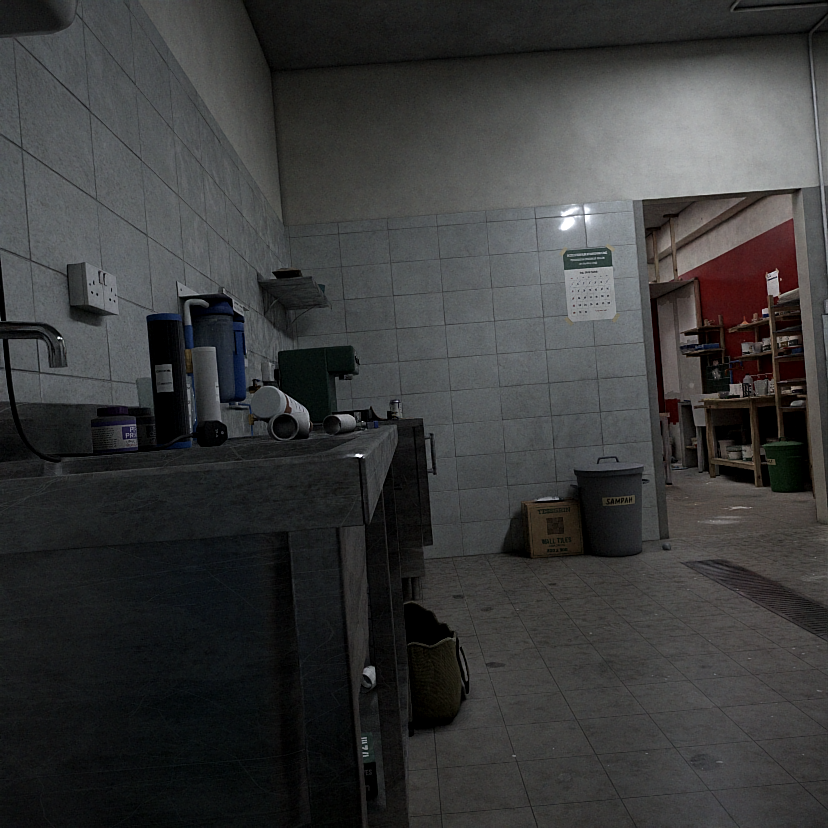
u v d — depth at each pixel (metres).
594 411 4.260
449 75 4.263
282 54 4.063
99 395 1.485
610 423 4.261
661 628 2.636
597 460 4.029
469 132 4.264
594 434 4.260
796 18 4.110
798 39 4.285
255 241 3.307
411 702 1.944
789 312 6.223
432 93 4.262
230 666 0.516
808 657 2.240
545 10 3.824
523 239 4.256
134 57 1.859
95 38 1.610
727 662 2.254
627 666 2.289
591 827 1.439
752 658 2.270
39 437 1.195
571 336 4.259
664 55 4.277
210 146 2.596
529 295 4.257
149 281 1.843
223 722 0.517
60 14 0.880
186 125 2.302
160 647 0.514
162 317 1.255
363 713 1.570
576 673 2.265
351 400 4.246
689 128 4.278
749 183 4.282
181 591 0.513
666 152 4.277
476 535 4.253
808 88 4.286
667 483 6.829
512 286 4.258
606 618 2.811
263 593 0.514
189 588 0.513
